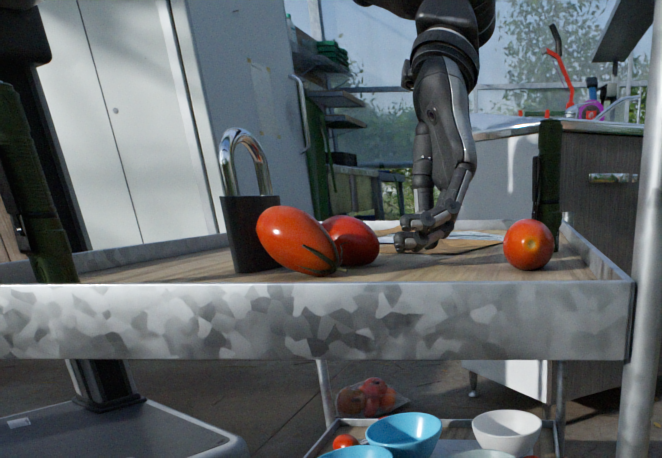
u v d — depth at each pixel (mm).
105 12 2042
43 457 971
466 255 631
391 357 345
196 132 2214
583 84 5333
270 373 2296
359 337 341
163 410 1177
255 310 337
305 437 1688
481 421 1117
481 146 1565
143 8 2031
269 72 2678
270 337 344
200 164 2247
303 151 3032
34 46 928
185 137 2208
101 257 550
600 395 1998
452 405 1926
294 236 452
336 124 5066
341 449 990
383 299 330
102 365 1155
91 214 2352
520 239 470
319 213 3279
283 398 2011
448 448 1131
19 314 345
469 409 1889
